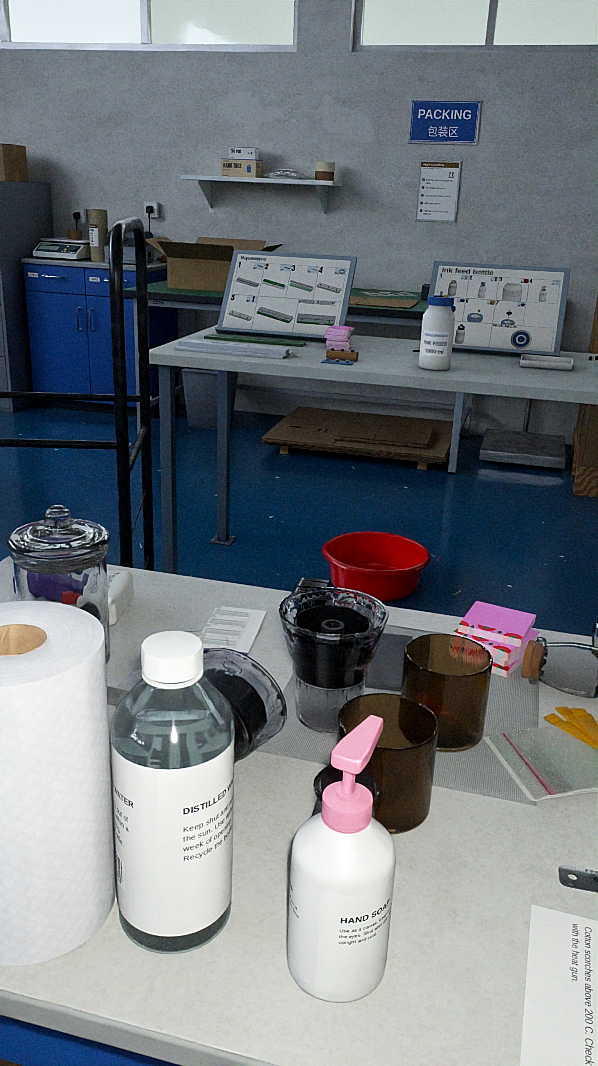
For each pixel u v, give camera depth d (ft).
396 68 15.768
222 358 8.836
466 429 17.324
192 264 15.549
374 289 17.078
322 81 16.152
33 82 17.522
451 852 2.497
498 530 12.604
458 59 15.471
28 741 1.876
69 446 6.520
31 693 1.840
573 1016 2.016
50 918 2.062
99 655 1.983
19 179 17.377
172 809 1.960
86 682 1.940
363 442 15.594
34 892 2.018
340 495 13.784
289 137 16.628
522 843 2.544
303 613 3.032
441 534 12.365
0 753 1.869
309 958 1.990
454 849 2.509
